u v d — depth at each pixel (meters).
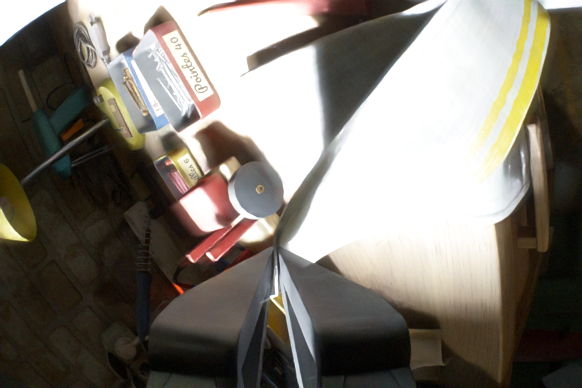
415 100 0.154
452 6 0.154
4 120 0.479
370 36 0.175
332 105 0.221
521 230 0.307
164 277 0.723
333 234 0.155
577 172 0.890
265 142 0.292
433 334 0.291
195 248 0.333
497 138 0.172
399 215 0.166
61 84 0.544
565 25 0.680
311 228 0.147
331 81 0.209
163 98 0.330
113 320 0.631
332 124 0.228
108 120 0.478
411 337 0.298
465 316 0.270
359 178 0.149
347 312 0.077
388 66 0.182
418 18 0.157
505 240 0.231
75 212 0.593
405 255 0.275
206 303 0.081
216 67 0.284
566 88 0.787
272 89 0.236
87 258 0.606
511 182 0.205
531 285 0.569
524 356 0.602
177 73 0.278
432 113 0.158
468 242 0.226
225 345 0.065
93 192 0.625
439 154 0.159
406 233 0.261
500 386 0.298
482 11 0.169
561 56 0.745
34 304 0.508
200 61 0.293
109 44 0.383
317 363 0.069
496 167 0.179
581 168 0.872
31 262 0.516
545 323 0.714
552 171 0.821
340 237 0.159
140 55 0.315
